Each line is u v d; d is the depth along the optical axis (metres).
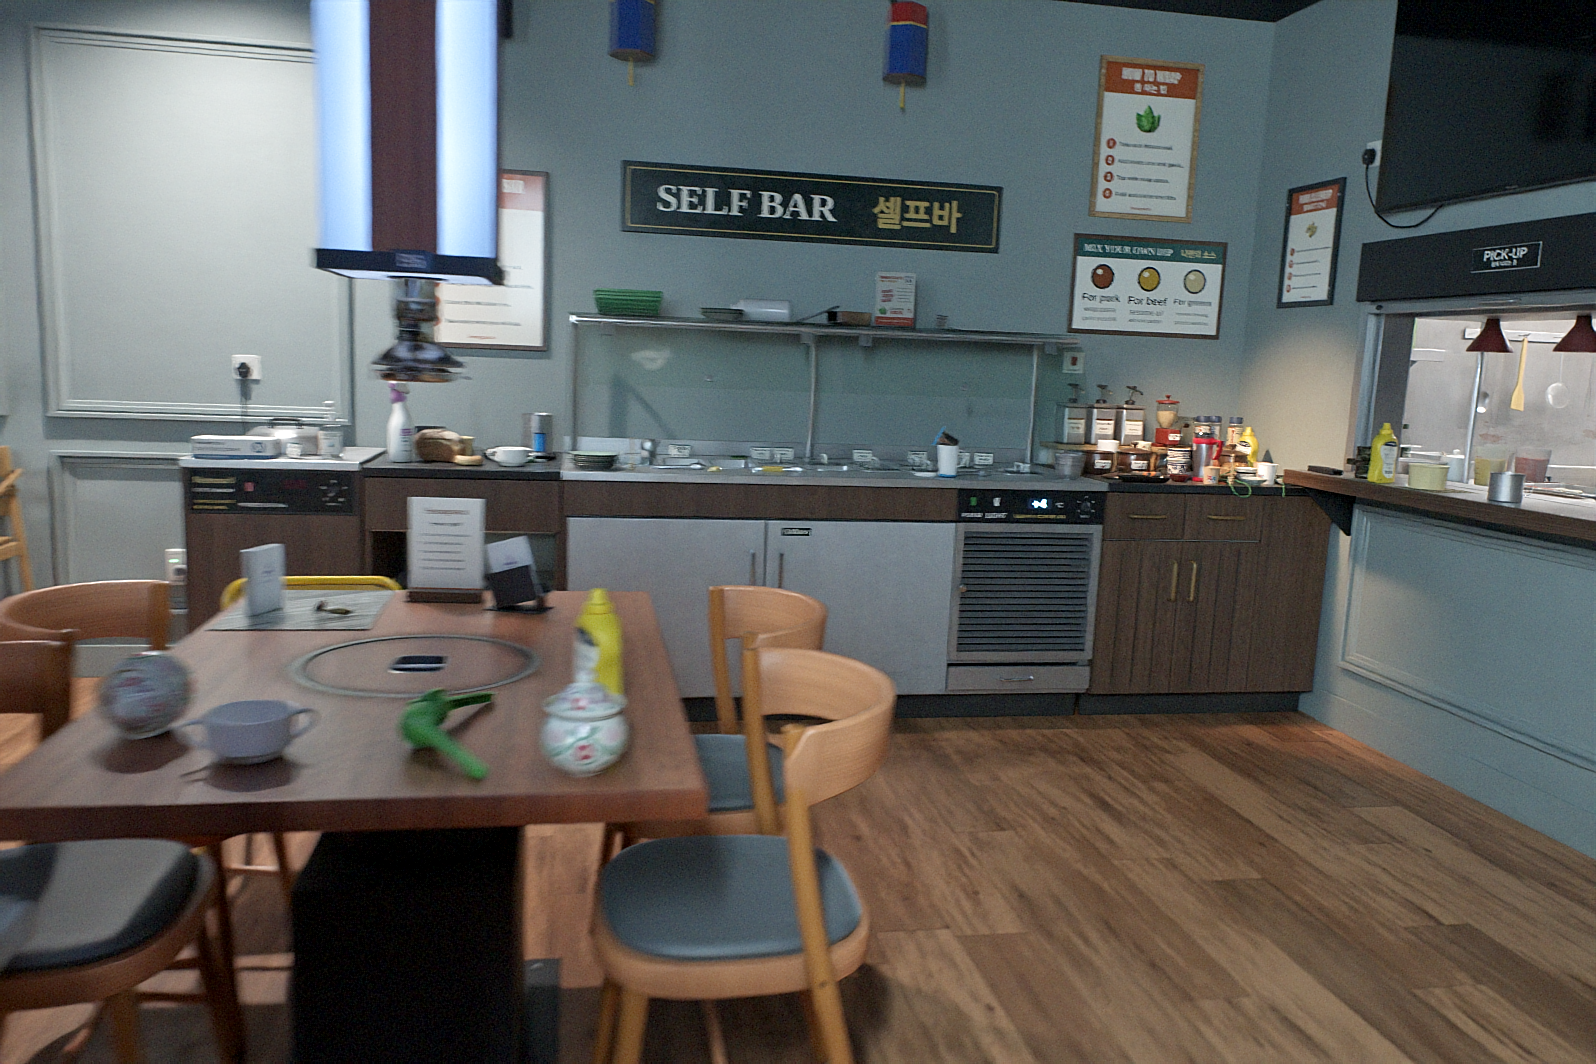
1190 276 4.847
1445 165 3.690
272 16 4.106
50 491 4.215
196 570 3.796
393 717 1.672
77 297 4.133
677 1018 2.260
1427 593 3.863
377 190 1.717
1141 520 4.191
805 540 3.975
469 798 1.393
